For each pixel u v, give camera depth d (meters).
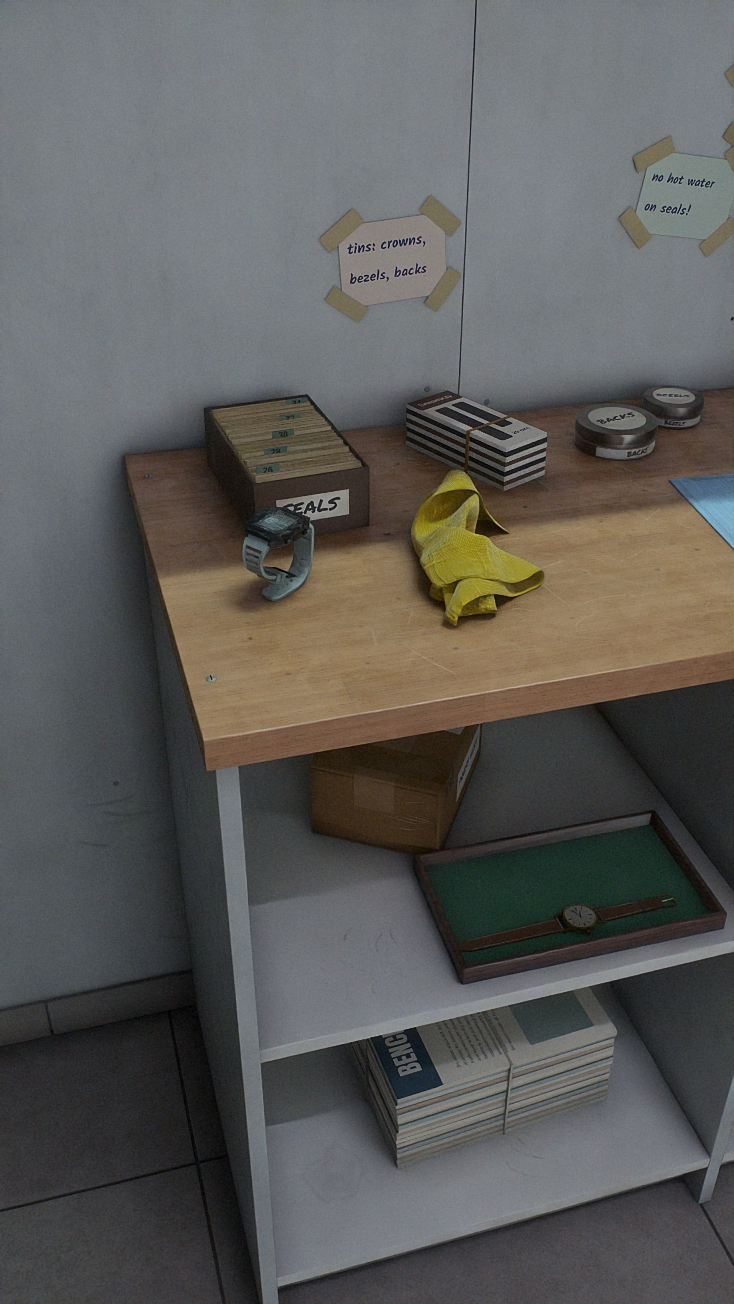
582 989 1.502
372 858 1.346
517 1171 1.441
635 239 1.320
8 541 1.308
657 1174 1.440
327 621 1.007
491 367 1.357
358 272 1.254
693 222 1.329
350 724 0.903
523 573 1.044
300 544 1.051
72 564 1.344
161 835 1.590
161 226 1.176
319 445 1.151
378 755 1.338
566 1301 1.407
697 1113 1.472
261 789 1.444
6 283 1.164
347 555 1.101
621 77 1.222
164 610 1.045
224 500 1.193
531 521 1.157
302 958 1.224
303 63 1.132
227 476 1.180
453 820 1.392
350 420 1.344
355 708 0.905
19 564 1.326
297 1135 1.481
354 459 1.126
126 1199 1.514
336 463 1.117
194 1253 1.455
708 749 1.311
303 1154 1.459
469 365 1.348
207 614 1.015
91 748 1.484
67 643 1.396
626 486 1.221
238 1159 1.371
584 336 1.369
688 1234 1.476
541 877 1.314
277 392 1.302
